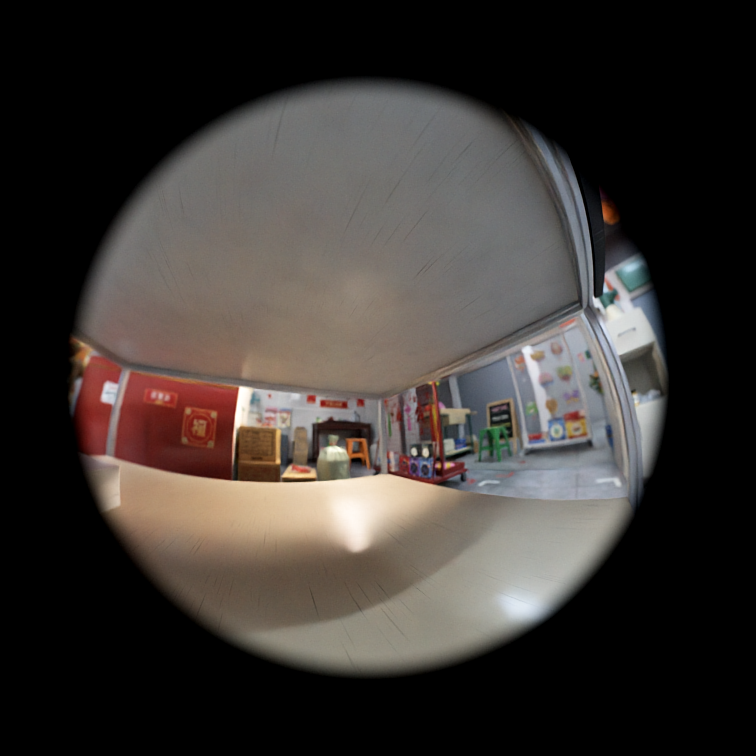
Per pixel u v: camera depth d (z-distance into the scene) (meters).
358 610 0.125
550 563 0.108
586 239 0.112
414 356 0.671
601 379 0.636
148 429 0.613
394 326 0.478
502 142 0.066
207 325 0.386
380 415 1.243
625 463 0.303
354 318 0.439
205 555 0.162
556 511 0.232
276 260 0.252
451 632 0.070
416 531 0.355
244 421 1.250
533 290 0.294
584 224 0.094
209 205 0.125
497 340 0.539
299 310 0.393
